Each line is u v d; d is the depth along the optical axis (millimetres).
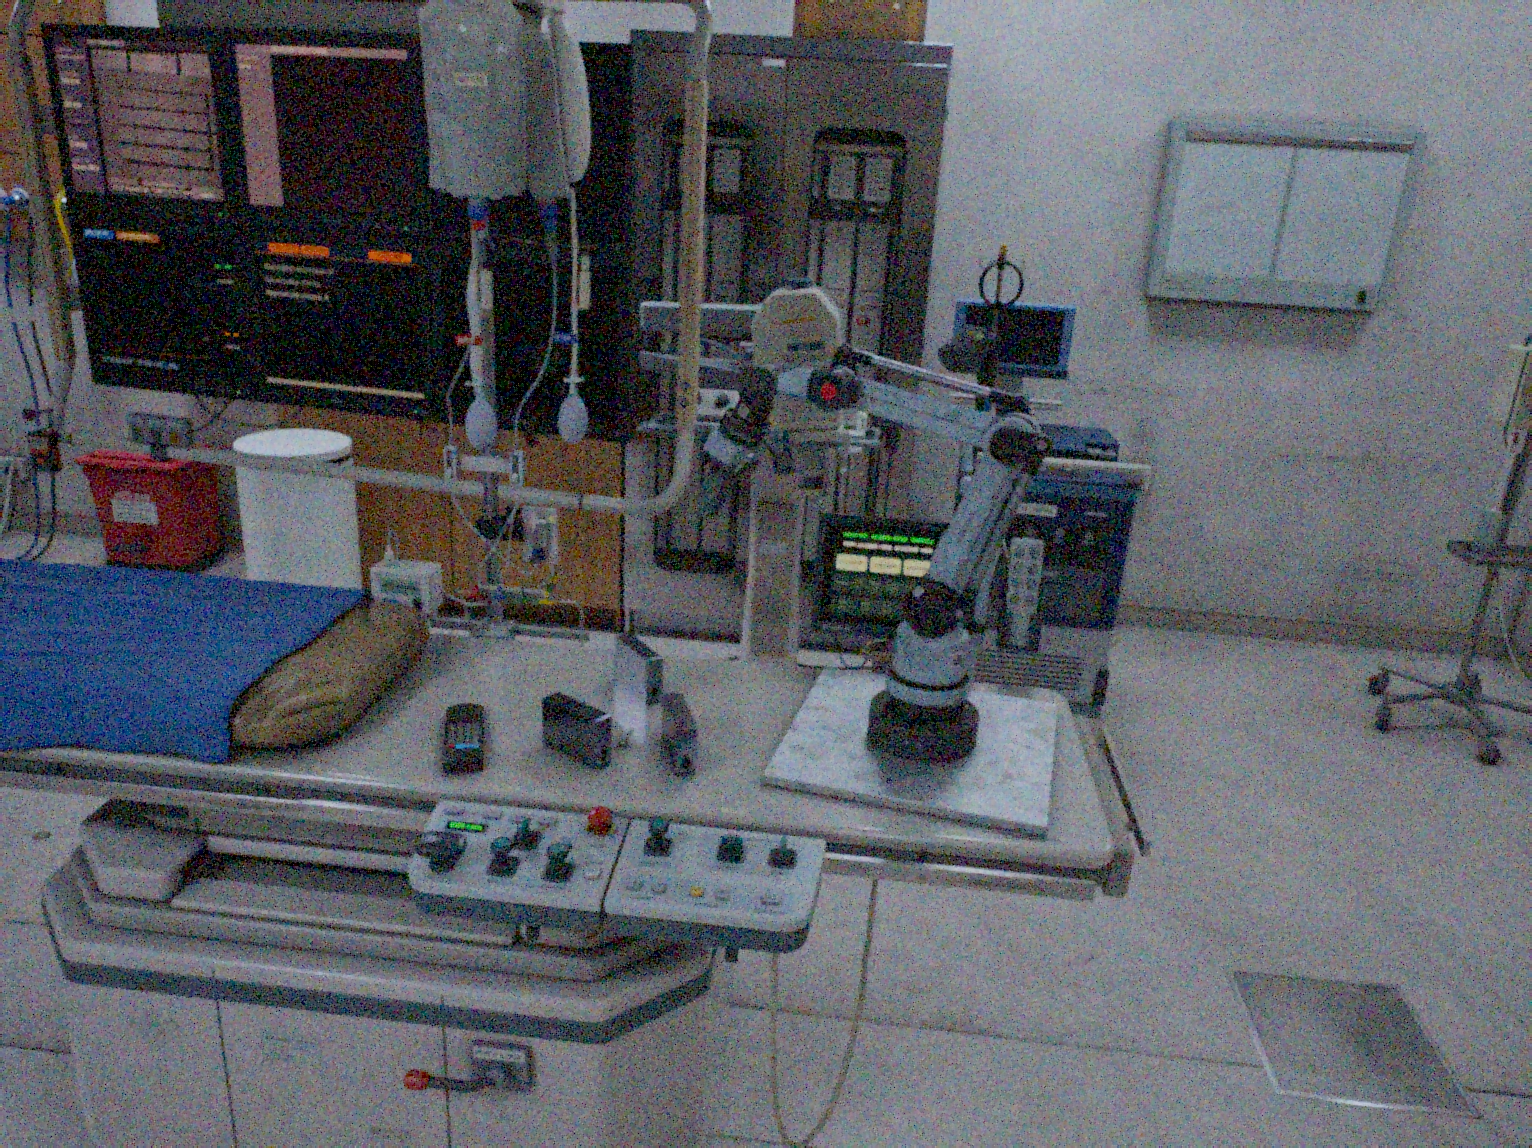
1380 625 4252
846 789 1506
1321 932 2621
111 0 3980
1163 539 4233
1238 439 4085
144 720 1516
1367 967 2510
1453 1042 2299
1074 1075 2159
